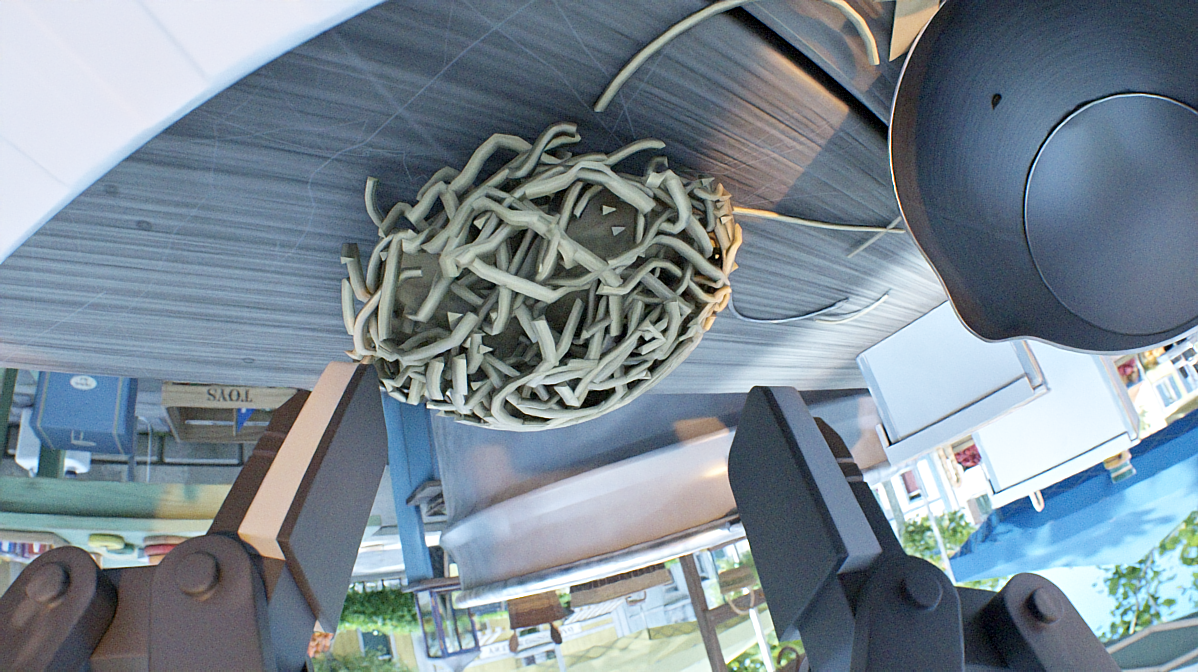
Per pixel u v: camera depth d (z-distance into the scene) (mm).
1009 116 112
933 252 91
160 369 115
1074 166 120
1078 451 301
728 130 101
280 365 131
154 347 106
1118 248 110
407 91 74
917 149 98
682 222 87
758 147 107
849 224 142
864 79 95
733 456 95
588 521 433
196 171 71
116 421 920
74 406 859
